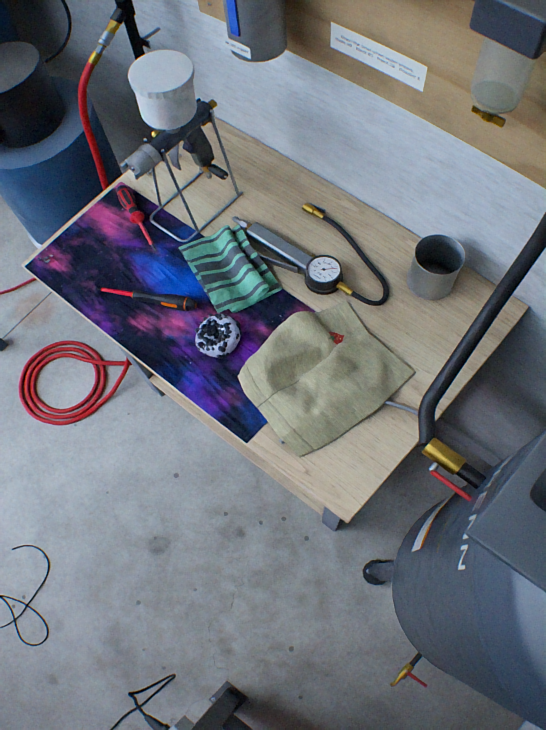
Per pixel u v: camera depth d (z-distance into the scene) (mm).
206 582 1839
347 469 1039
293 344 1090
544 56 658
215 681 1734
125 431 2016
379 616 1780
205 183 1256
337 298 1149
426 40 758
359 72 895
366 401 1054
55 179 1308
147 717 1136
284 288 1162
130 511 1924
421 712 1674
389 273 1162
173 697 1722
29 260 1214
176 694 1724
